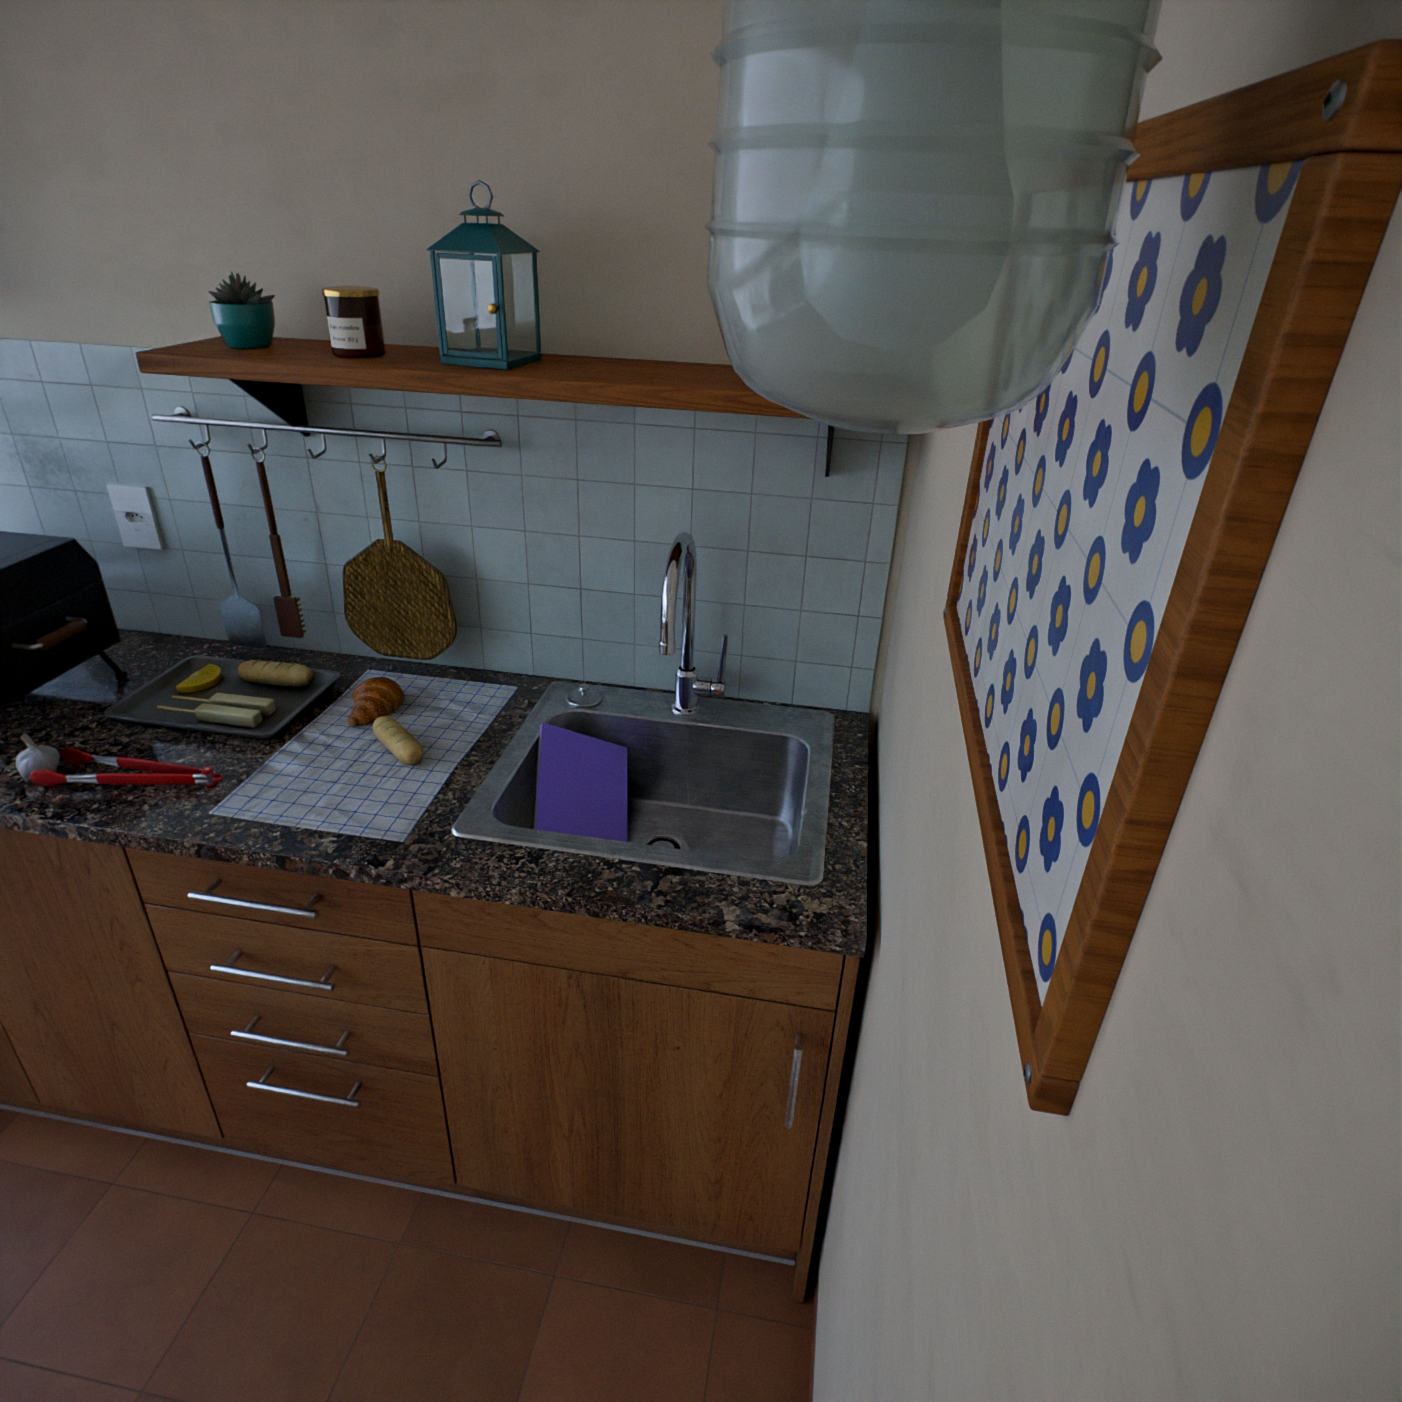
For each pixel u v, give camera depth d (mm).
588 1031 1359
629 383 1227
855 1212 1077
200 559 1737
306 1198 1738
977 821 594
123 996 1522
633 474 1507
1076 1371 308
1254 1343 202
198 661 1705
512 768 1440
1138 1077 283
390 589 1620
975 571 666
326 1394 1456
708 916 1158
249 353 1347
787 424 1425
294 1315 1556
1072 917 320
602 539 1572
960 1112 544
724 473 1480
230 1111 1629
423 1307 1574
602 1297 1598
